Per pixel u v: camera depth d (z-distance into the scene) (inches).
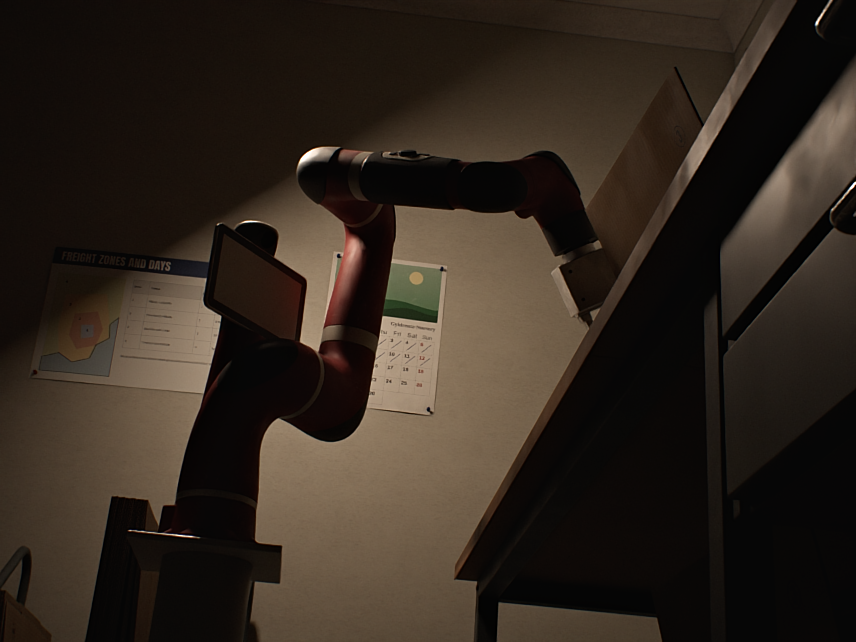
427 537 116.14
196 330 122.32
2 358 119.43
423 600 113.68
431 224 129.95
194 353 121.31
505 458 120.08
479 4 141.15
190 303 123.51
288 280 90.58
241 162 130.86
